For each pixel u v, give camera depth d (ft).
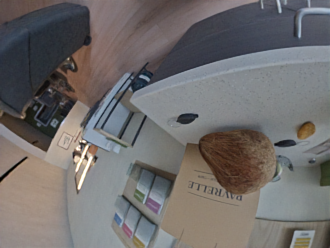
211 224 0.522
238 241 0.354
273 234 0.453
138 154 2.699
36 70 1.307
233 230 0.423
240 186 0.335
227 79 0.301
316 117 0.202
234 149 0.391
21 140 4.806
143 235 1.211
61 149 8.689
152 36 2.494
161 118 0.736
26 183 2.596
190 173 0.851
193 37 0.878
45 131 14.640
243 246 0.313
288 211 0.519
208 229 0.507
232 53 0.363
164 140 2.441
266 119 0.372
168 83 0.453
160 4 1.631
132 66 3.797
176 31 2.204
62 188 5.306
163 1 1.553
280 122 0.343
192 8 1.571
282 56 0.171
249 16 0.521
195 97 0.436
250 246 0.514
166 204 1.475
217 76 0.307
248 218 0.423
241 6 0.937
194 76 0.364
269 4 0.488
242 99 0.345
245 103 0.354
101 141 3.173
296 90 0.196
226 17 0.821
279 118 0.328
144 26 2.245
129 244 1.213
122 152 3.227
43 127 14.289
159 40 2.568
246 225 0.400
